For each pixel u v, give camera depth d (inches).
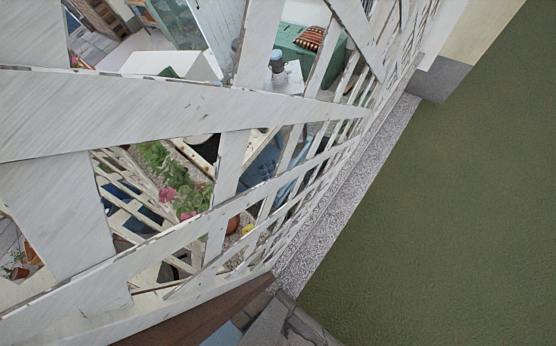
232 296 21.27
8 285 8.54
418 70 66.11
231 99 6.97
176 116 5.56
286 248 44.68
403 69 55.71
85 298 6.13
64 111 3.44
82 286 5.80
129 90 4.21
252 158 45.44
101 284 6.44
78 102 3.56
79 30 235.14
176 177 38.18
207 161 46.81
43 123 3.26
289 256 43.79
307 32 73.51
